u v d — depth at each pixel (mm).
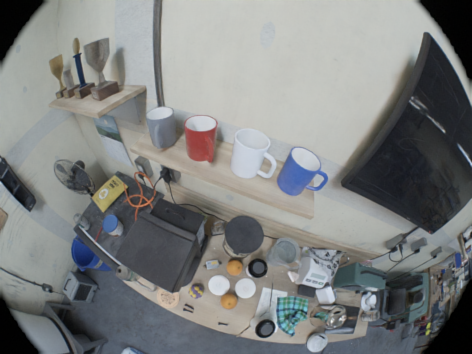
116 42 276
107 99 318
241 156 326
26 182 364
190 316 452
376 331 712
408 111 132
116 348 556
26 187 365
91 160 979
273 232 735
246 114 378
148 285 500
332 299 458
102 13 173
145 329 828
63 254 723
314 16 152
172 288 290
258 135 358
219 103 378
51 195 613
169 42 274
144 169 693
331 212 526
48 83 332
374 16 80
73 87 345
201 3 185
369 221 477
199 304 493
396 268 712
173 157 391
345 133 307
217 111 399
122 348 586
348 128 295
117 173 932
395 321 266
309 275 532
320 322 392
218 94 360
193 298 506
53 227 635
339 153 352
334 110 282
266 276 606
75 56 216
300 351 797
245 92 334
